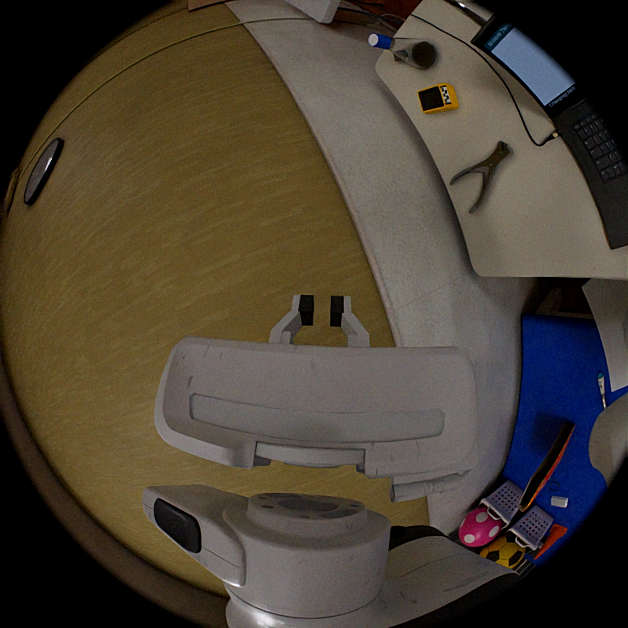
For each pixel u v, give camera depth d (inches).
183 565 13.15
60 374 10.42
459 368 4.24
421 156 18.49
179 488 2.91
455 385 4.01
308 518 2.31
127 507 11.91
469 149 12.68
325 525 2.18
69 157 7.96
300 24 13.29
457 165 15.02
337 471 18.40
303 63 14.73
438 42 5.82
